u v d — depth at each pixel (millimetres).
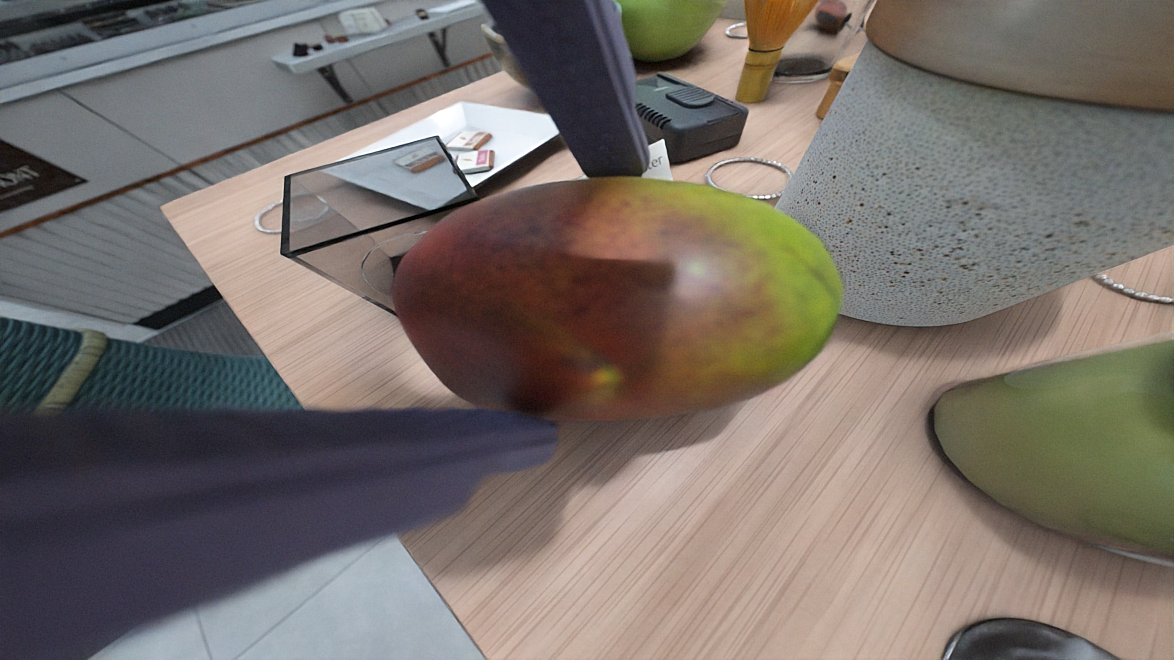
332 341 183
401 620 680
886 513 113
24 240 888
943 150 87
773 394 141
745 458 127
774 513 116
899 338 150
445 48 1182
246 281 222
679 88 254
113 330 1285
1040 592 98
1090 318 146
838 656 95
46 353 436
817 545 110
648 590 107
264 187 298
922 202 98
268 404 629
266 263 231
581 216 66
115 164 902
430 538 122
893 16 83
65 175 859
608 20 63
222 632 698
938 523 110
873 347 149
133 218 991
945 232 101
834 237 130
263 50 939
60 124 807
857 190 112
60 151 832
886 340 150
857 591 102
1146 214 79
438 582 114
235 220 269
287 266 227
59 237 925
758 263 54
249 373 638
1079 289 155
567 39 64
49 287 973
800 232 63
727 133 240
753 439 131
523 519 123
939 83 80
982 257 103
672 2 300
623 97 77
